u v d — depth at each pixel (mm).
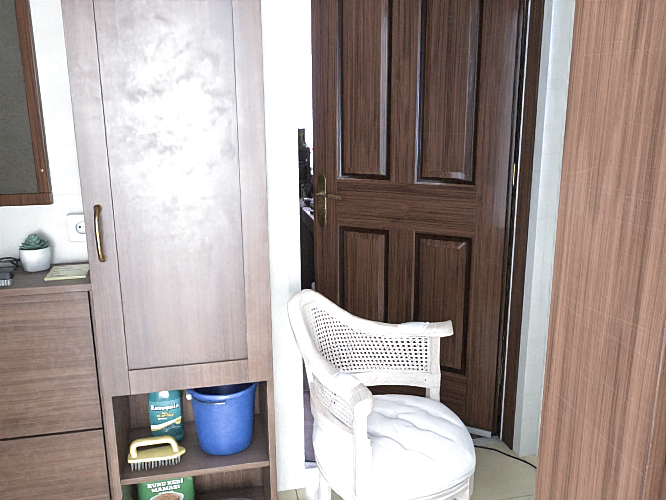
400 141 2399
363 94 2429
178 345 1611
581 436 593
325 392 1616
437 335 1804
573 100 574
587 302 571
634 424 517
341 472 1536
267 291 1621
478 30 2183
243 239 1574
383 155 2451
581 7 554
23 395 1633
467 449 1585
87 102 1418
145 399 1950
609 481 554
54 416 1665
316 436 1682
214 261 1579
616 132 518
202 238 1558
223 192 1543
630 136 501
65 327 1615
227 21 1450
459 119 2274
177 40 1436
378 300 2601
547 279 2196
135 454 1734
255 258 1593
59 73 1696
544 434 659
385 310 2607
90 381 1664
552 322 631
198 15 1433
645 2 476
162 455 1744
